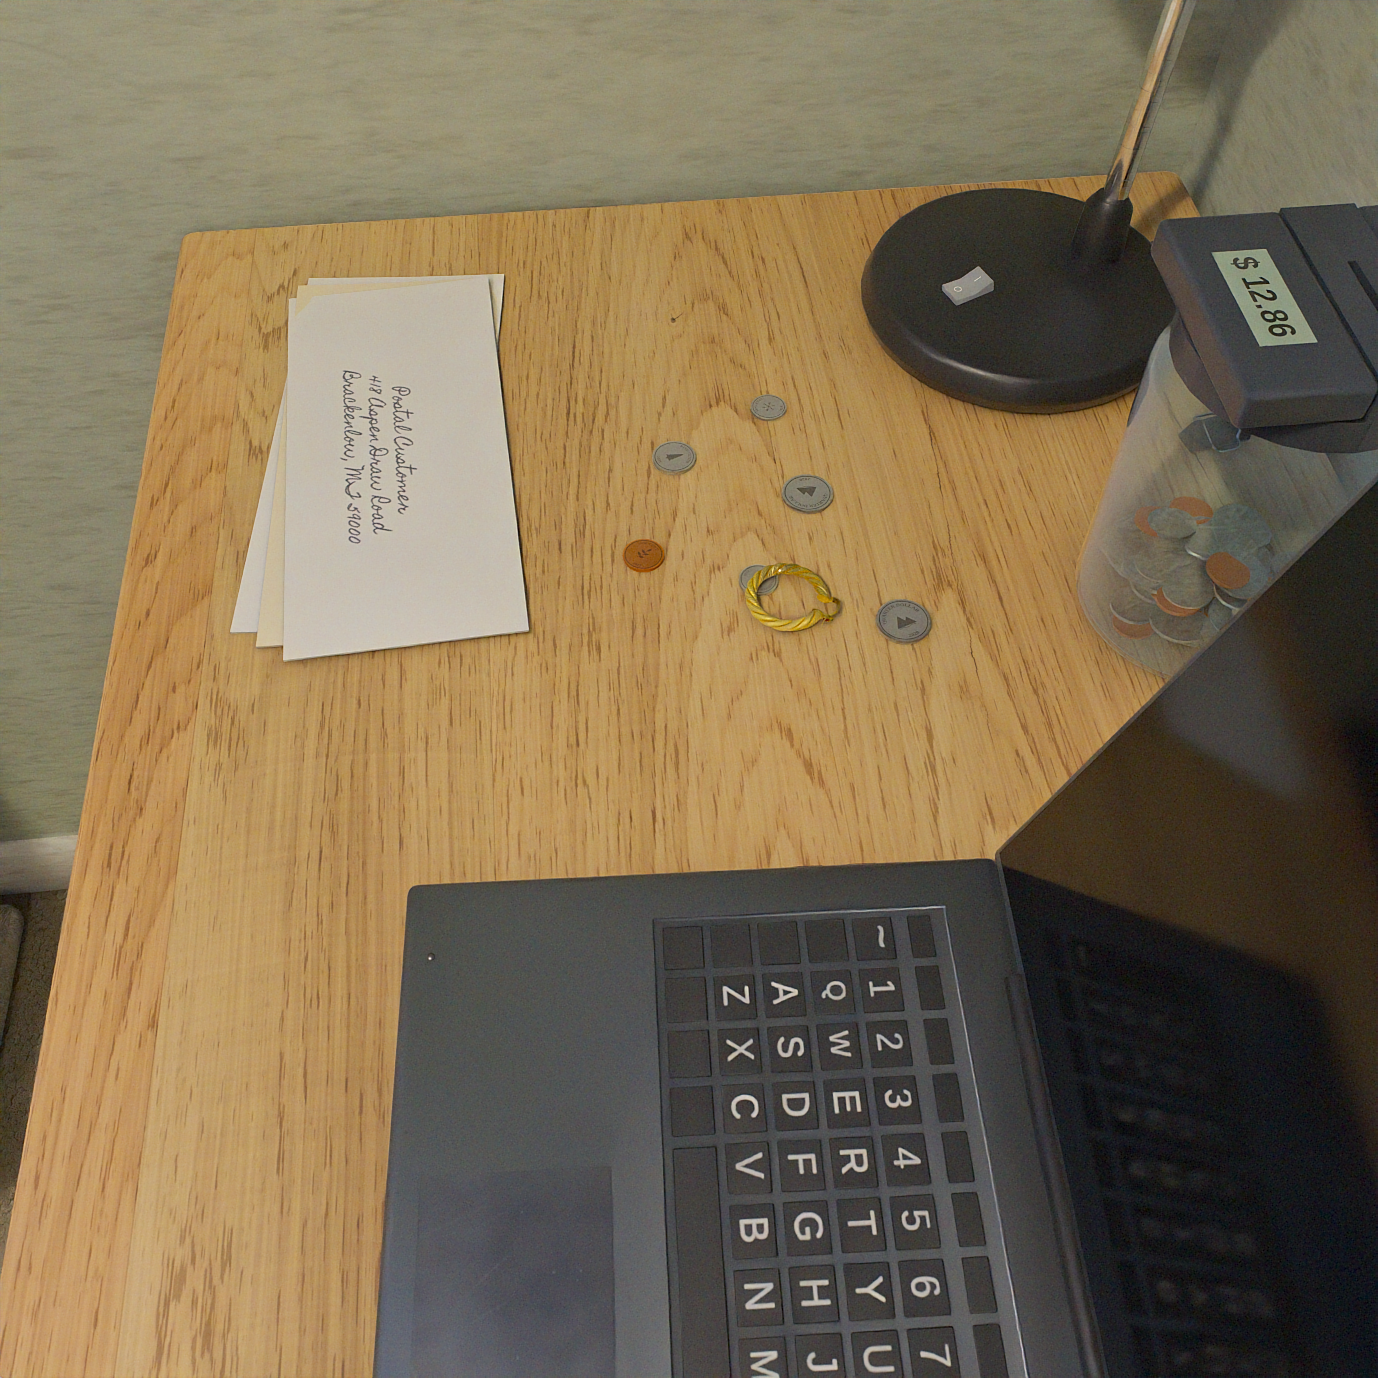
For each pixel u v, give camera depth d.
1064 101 0.783
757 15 0.723
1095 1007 0.439
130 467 0.934
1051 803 0.480
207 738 0.566
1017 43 0.752
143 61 0.709
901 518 0.638
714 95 0.758
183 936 0.515
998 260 0.706
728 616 0.604
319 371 0.691
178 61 0.711
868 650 0.593
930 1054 0.473
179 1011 0.497
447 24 0.710
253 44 0.708
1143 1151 0.406
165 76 0.716
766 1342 0.420
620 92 0.750
